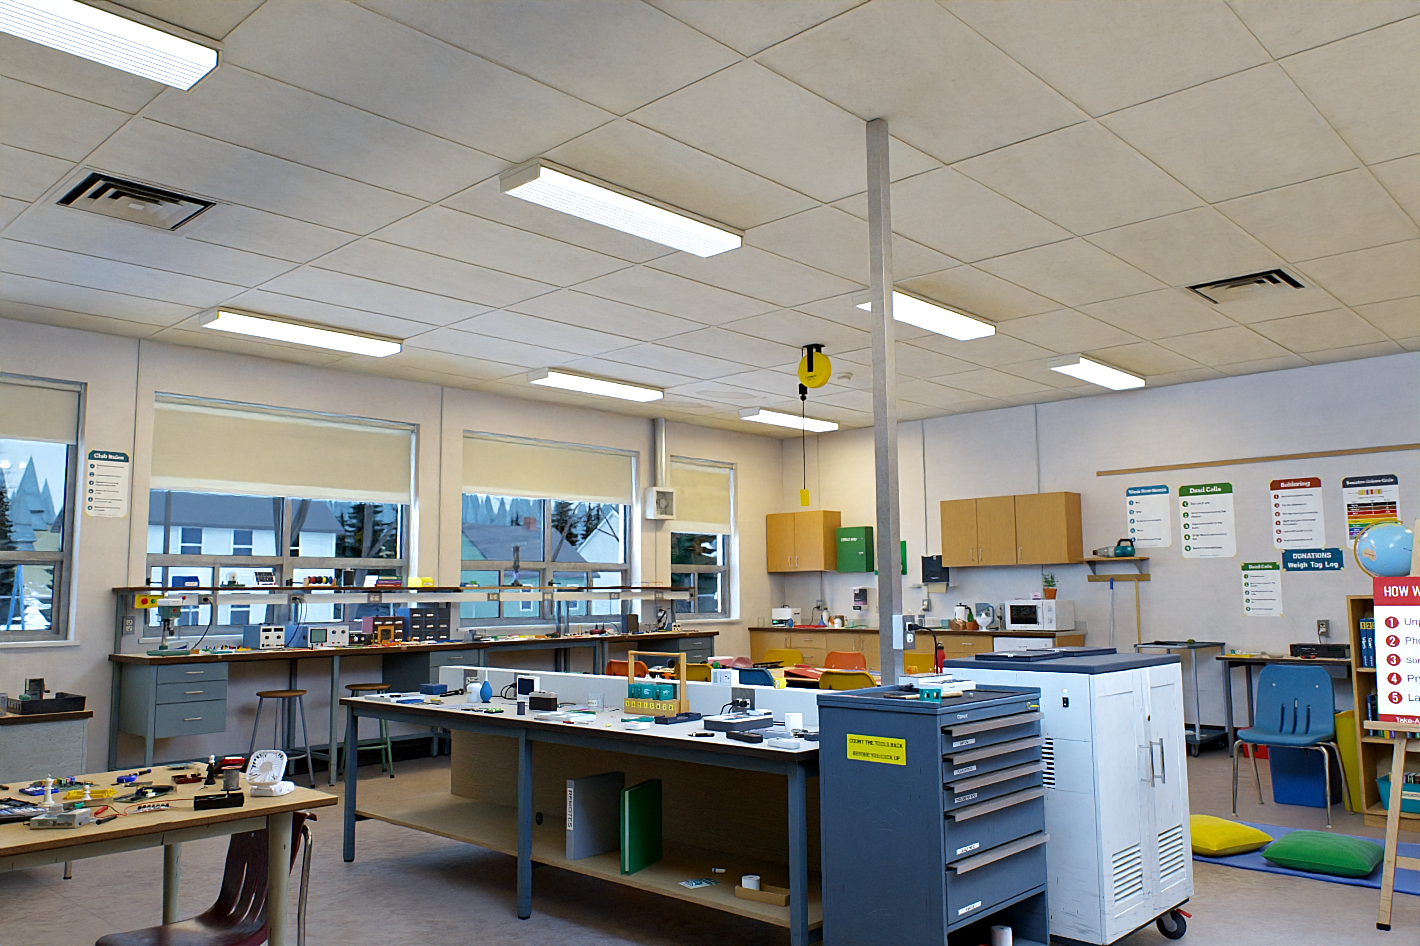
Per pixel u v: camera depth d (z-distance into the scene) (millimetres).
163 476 7185
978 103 3788
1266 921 4003
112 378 6924
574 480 9778
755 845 4063
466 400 8891
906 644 3659
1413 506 7750
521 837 4146
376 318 6611
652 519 10333
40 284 5841
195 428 7367
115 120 3856
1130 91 3711
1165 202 4770
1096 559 9108
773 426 11010
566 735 4021
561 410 9621
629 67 3504
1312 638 8136
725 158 4248
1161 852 3688
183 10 3144
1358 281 6019
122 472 6920
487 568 9068
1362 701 5716
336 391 8052
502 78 3572
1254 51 3443
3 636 6481
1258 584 8422
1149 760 3569
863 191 4611
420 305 6332
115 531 6862
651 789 4013
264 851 2908
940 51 3425
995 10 3183
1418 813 5473
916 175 4426
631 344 7360
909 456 10726
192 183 4442
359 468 8232
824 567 10975
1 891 4591
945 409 10076
